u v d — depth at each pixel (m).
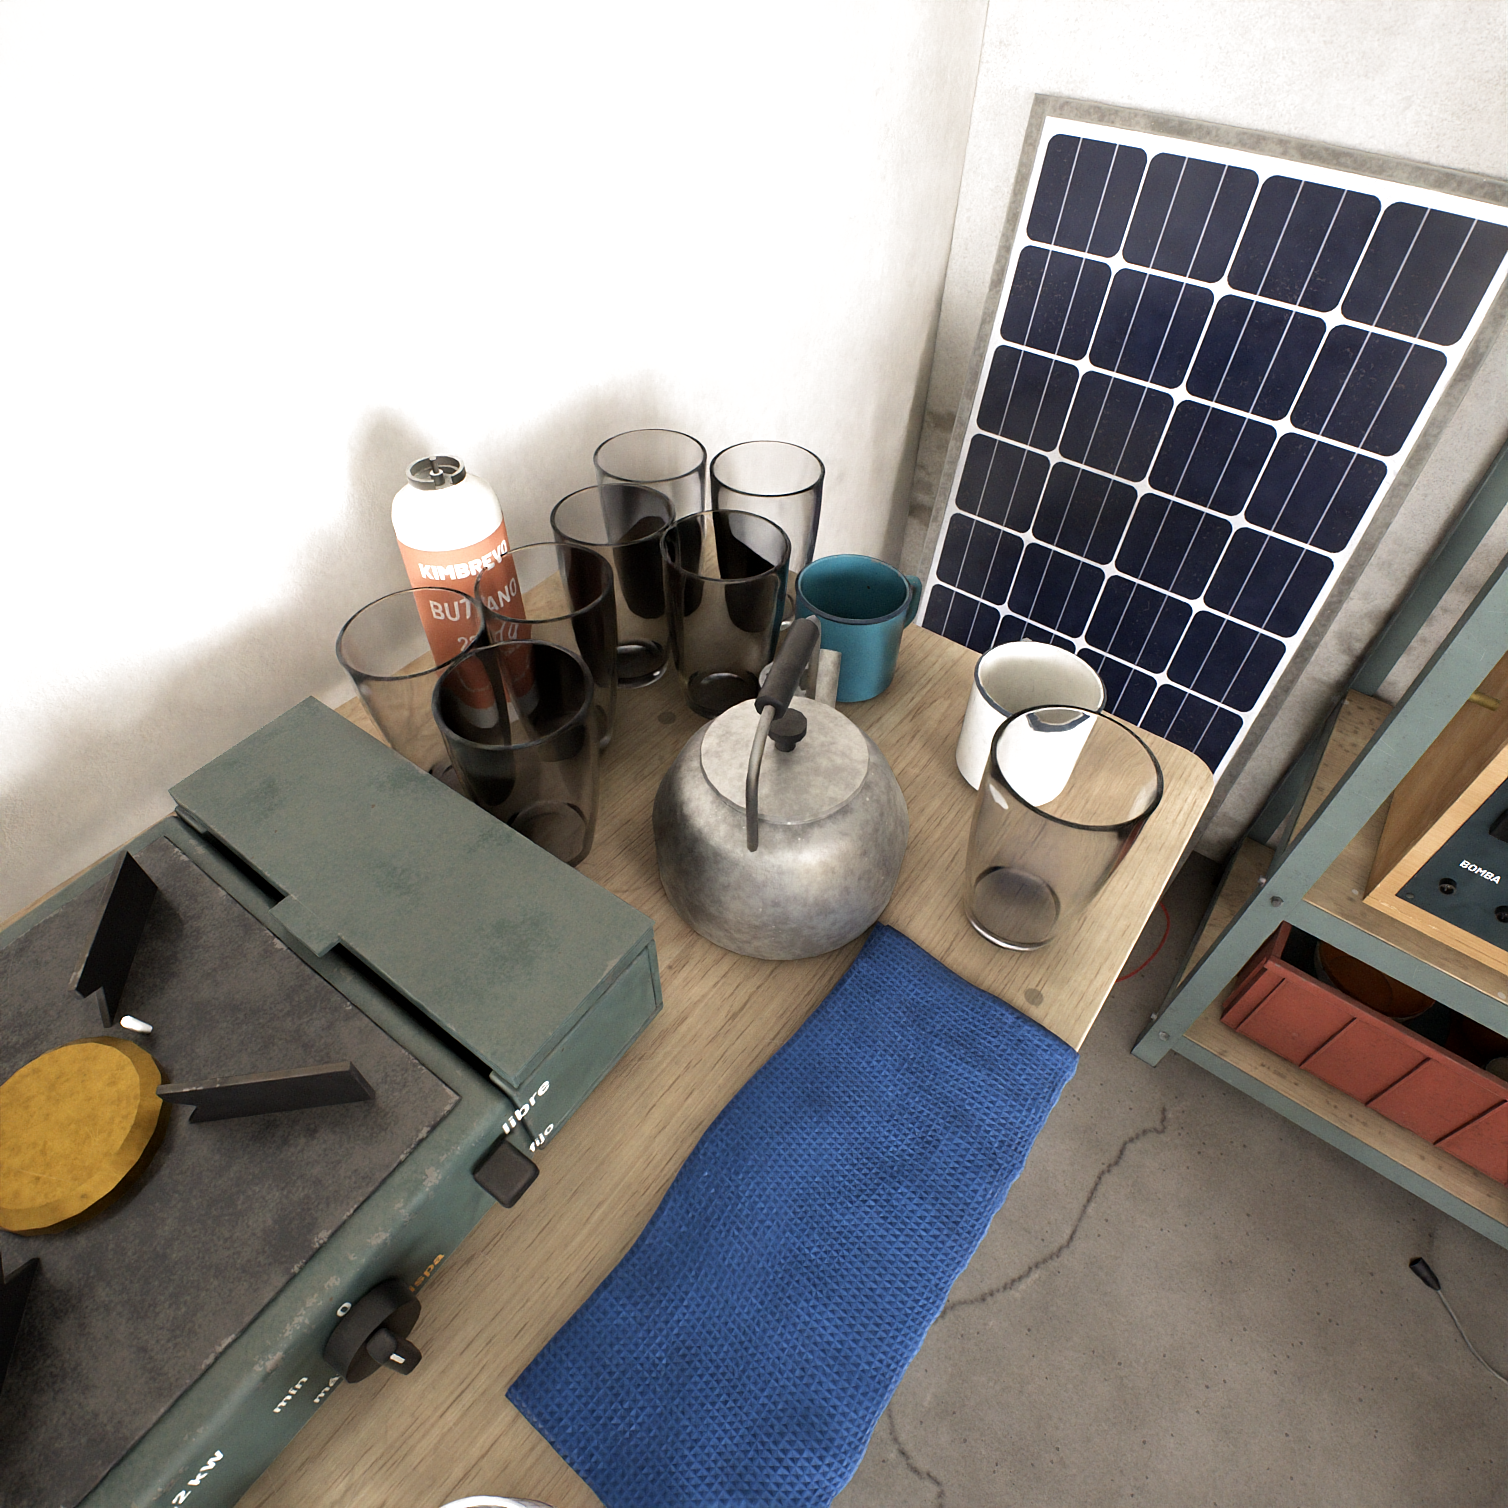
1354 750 1.009
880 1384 0.343
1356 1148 1.005
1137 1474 0.847
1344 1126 1.007
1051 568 1.174
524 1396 0.335
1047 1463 0.856
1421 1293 0.961
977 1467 0.854
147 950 0.390
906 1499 0.835
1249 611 1.039
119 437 0.461
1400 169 0.758
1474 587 0.945
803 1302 0.362
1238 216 0.857
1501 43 0.681
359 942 0.385
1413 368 0.827
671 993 0.474
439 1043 0.367
